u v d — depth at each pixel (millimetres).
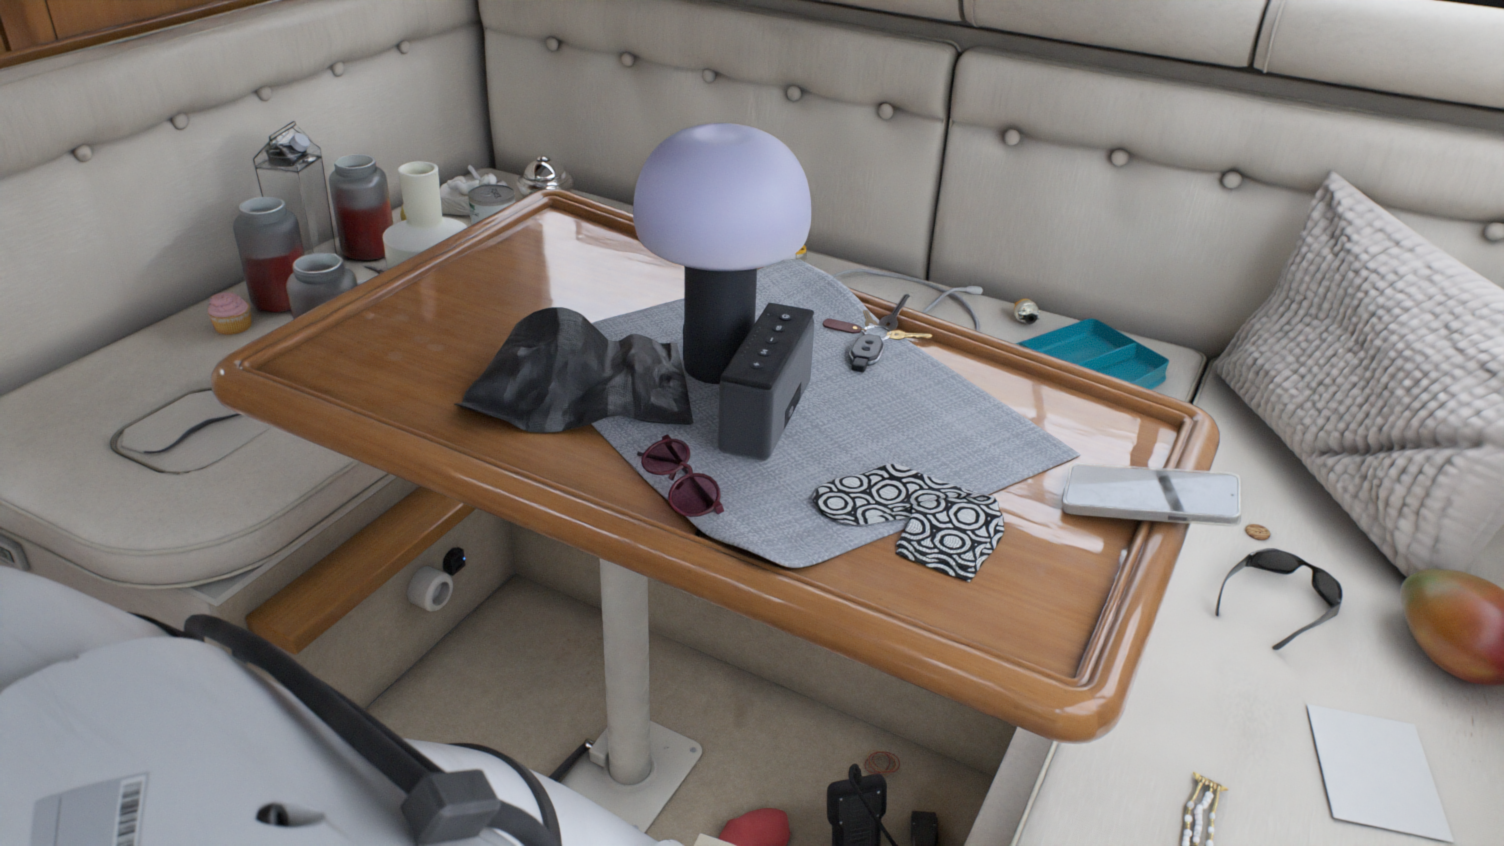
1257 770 1174
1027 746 1352
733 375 1106
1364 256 1548
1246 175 1781
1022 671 904
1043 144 1910
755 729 1769
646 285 1465
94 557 1425
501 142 2451
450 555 1844
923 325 1377
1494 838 1116
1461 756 1198
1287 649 1315
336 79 2110
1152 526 1067
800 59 2023
